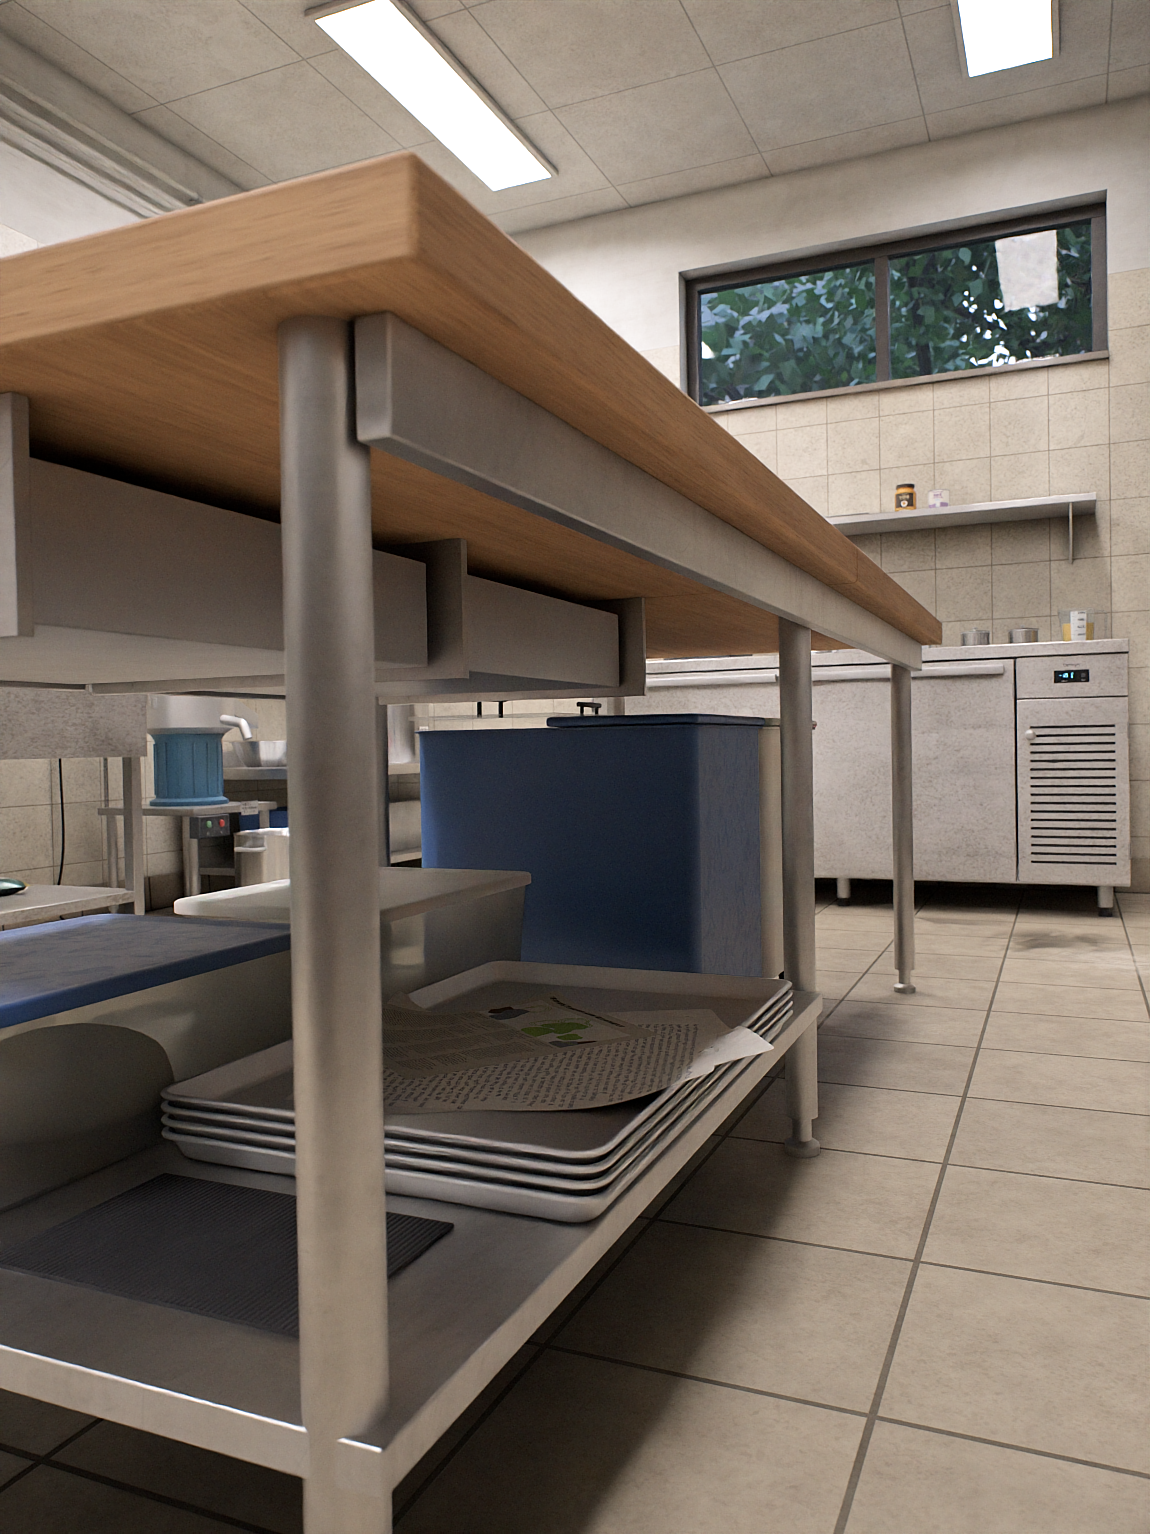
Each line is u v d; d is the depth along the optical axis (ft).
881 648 6.370
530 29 11.526
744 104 12.951
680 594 5.177
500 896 6.104
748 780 6.579
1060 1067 6.252
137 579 2.528
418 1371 1.989
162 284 1.762
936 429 13.887
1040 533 13.443
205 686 4.116
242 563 2.850
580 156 14.031
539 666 4.447
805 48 11.923
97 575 2.423
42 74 11.841
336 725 1.786
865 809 12.063
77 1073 3.169
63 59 11.887
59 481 2.334
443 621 3.714
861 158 14.172
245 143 13.594
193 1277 2.337
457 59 12.007
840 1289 3.769
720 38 11.728
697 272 15.202
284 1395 1.922
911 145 13.910
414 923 11.779
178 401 2.195
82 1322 2.181
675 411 2.629
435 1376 1.972
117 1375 1.993
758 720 6.702
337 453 1.783
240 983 8.996
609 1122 2.944
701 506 3.256
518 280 1.879
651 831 5.750
